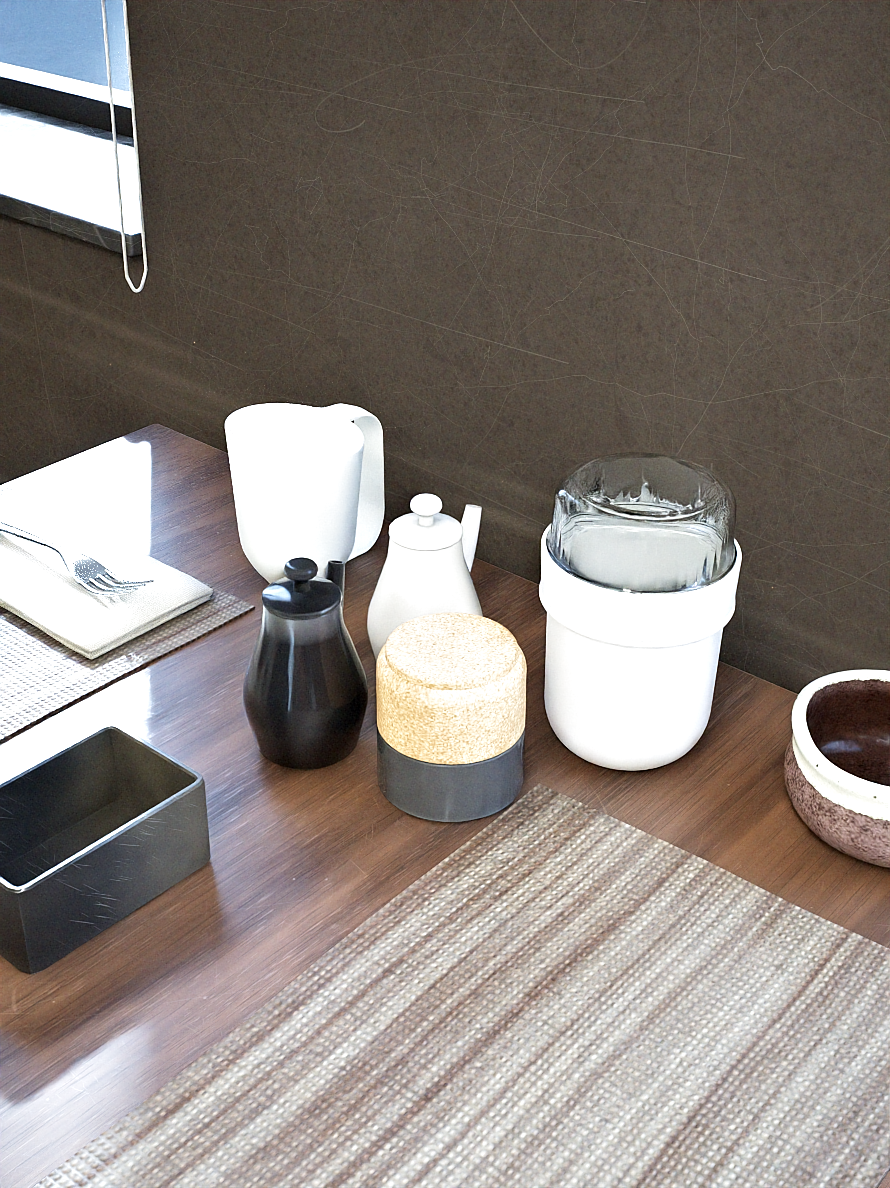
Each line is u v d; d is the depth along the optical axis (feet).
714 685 2.785
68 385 4.773
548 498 3.631
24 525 3.504
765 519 3.246
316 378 4.005
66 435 4.888
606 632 2.590
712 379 3.199
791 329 3.031
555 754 2.840
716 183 3.016
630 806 2.711
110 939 2.406
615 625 2.576
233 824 2.654
